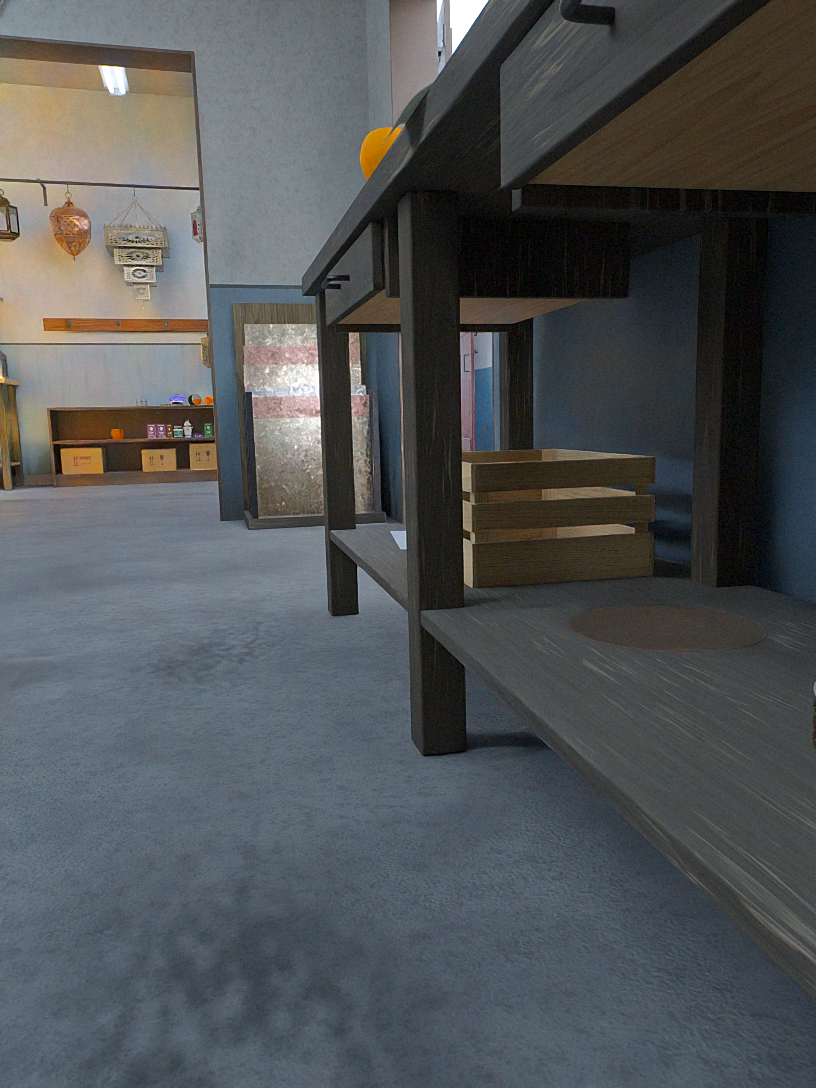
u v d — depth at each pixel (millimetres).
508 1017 710
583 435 1984
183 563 2987
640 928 826
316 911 866
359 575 2677
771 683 860
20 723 1433
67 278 6813
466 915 852
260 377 4015
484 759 1231
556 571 1386
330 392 2054
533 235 1328
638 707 798
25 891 921
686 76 515
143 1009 732
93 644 1927
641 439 1722
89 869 961
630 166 698
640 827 603
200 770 1219
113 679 1661
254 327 4092
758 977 754
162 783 1179
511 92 705
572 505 1376
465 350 7495
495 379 2557
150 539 3617
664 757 683
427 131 917
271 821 1059
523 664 942
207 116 3944
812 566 1256
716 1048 673
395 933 826
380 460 4329
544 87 640
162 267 6687
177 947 815
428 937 819
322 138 4074
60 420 6910
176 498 5501
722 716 771
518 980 755
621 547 1407
